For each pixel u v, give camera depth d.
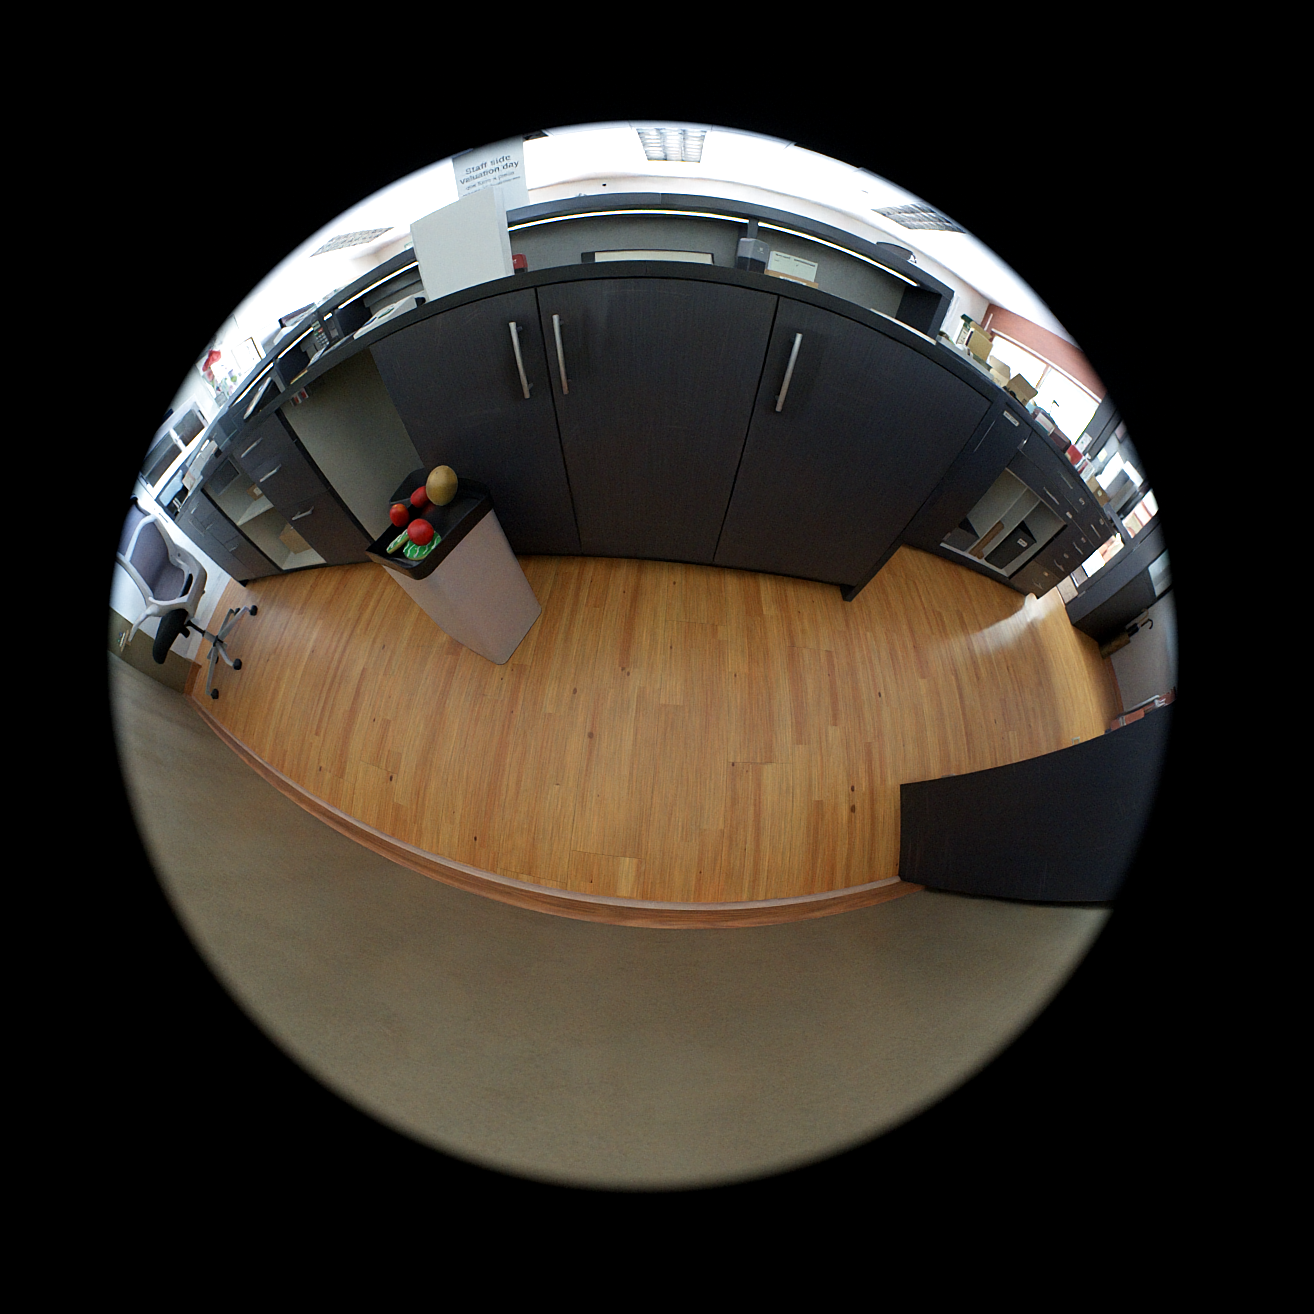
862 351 0.300
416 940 0.281
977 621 1.000
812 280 0.296
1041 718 0.779
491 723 0.812
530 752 0.783
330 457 0.566
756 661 0.898
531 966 0.318
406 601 0.983
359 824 0.642
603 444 0.591
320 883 0.283
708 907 0.613
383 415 0.714
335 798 0.674
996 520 0.804
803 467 0.575
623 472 0.660
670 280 0.265
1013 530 0.800
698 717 0.830
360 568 1.069
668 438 0.567
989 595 1.083
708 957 0.397
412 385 0.402
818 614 0.972
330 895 0.270
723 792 0.748
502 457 0.617
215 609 1.044
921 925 0.331
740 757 0.785
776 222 0.206
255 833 0.268
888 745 0.785
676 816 0.724
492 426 0.536
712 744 0.800
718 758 0.784
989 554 1.005
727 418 0.505
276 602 1.017
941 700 0.841
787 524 0.741
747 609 0.972
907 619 0.980
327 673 0.856
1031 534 0.778
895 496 0.567
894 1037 0.100
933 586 1.065
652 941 0.462
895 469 0.502
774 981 0.296
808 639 0.932
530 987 0.263
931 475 0.475
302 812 0.528
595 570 1.027
